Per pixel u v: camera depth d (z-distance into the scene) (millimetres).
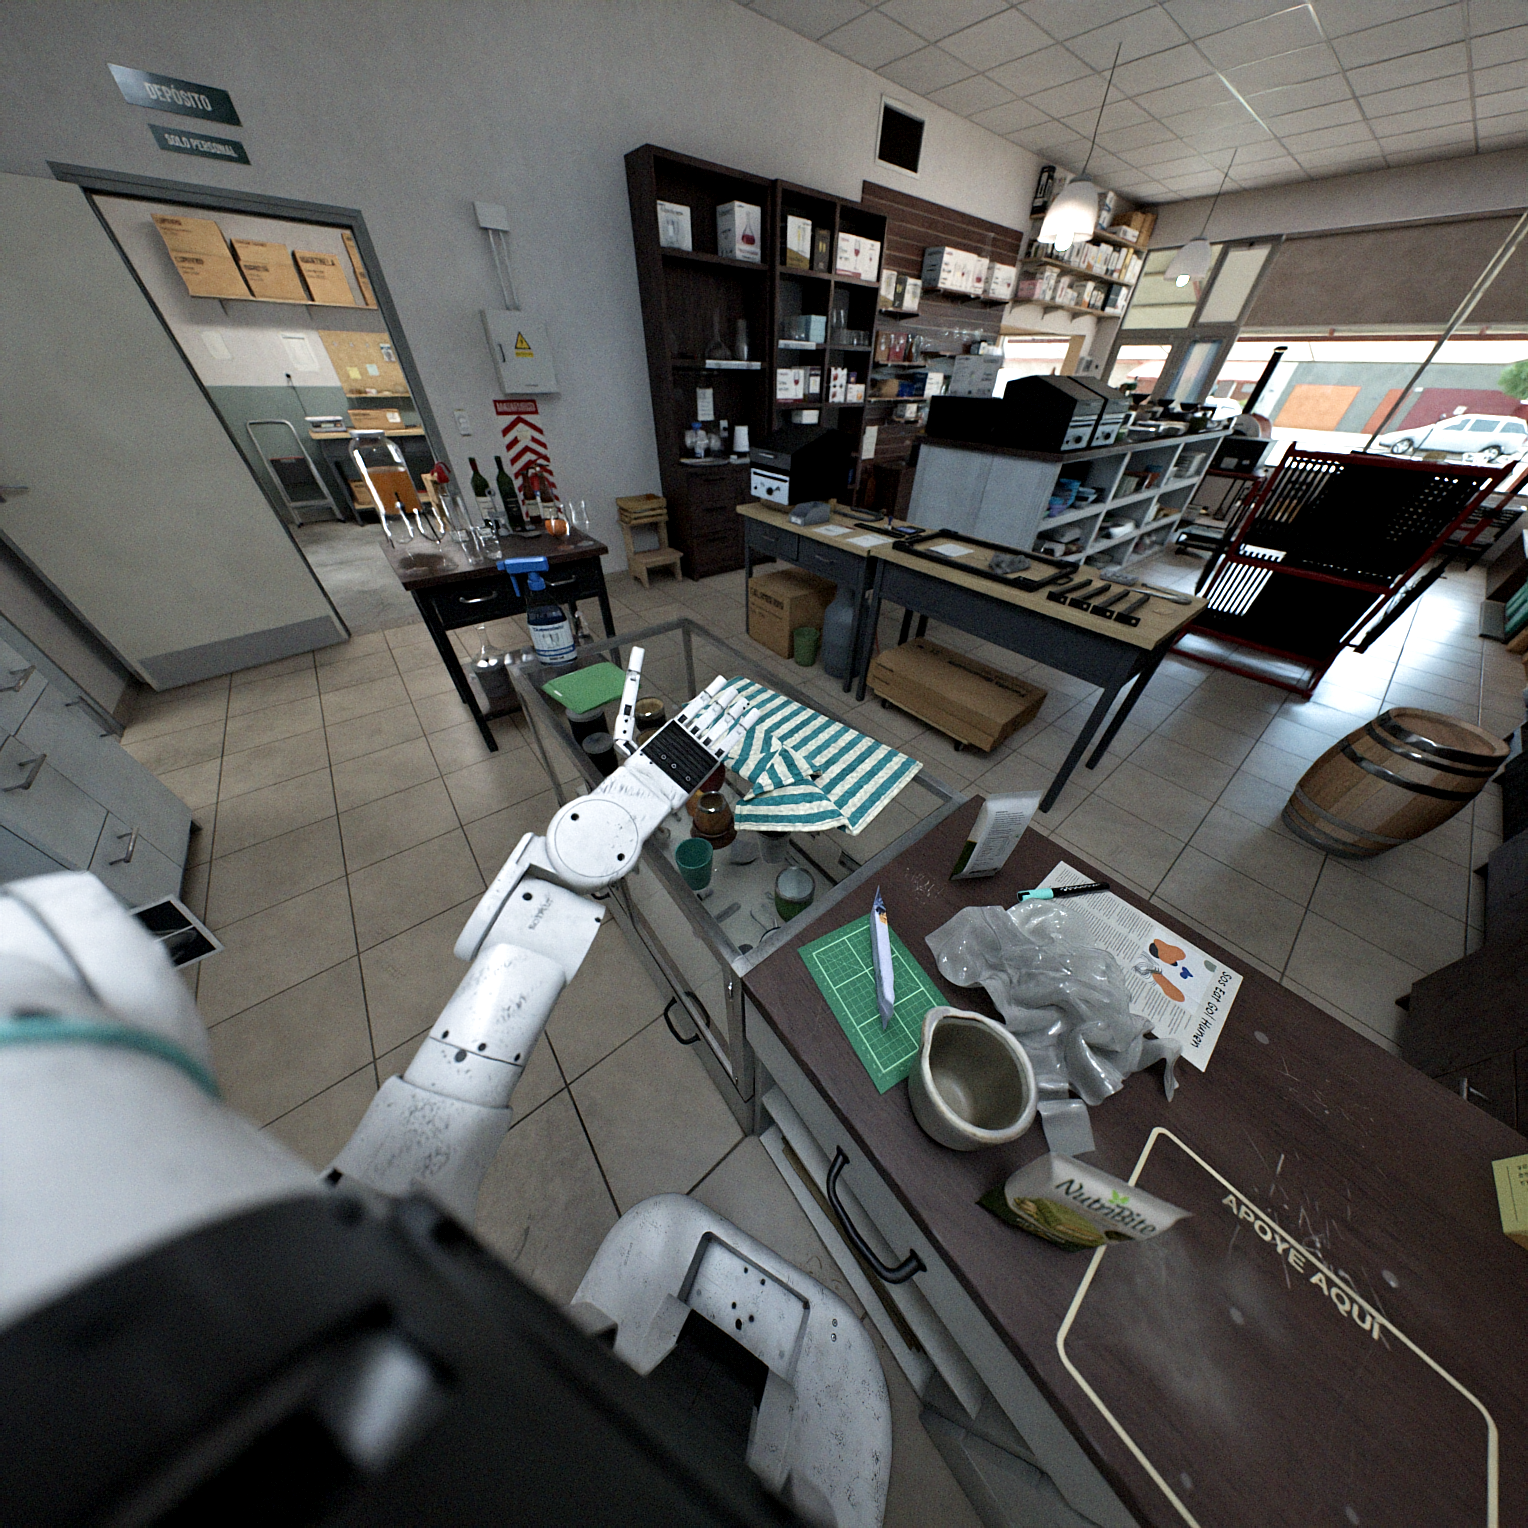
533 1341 81
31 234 1906
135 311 2141
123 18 1858
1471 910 1802
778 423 4481
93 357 2116
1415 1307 394
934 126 4012
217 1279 62
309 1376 64
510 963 371
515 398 3187
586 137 2790
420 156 2458
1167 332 6471
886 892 692
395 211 2495
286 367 4810
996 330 5638
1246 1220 432
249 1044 1350
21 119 1835
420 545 2106
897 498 5441
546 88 2605
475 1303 81
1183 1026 559
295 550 2850
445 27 2314
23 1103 78
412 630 3389
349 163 2337
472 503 3328
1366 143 4339
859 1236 500
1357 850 1936
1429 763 1684
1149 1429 345
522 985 367
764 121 3276
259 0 2004
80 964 139
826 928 645
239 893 1722
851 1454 653
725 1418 421
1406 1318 389
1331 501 2707
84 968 139
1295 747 2578
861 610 2559
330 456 5309
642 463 3904
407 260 2603
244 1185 82
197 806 2041
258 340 4623
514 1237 1068
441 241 2644
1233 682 3115
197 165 2099
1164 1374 364
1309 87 3544
